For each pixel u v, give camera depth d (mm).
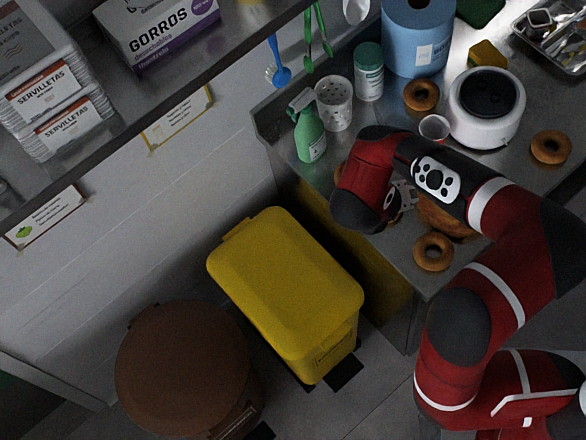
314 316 1951
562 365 1178
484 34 2000
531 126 1850
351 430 2424
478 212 969
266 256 2049
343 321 1960
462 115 1743
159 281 2182
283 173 2007
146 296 2192
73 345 2088
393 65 1946
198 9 1219
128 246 1915
